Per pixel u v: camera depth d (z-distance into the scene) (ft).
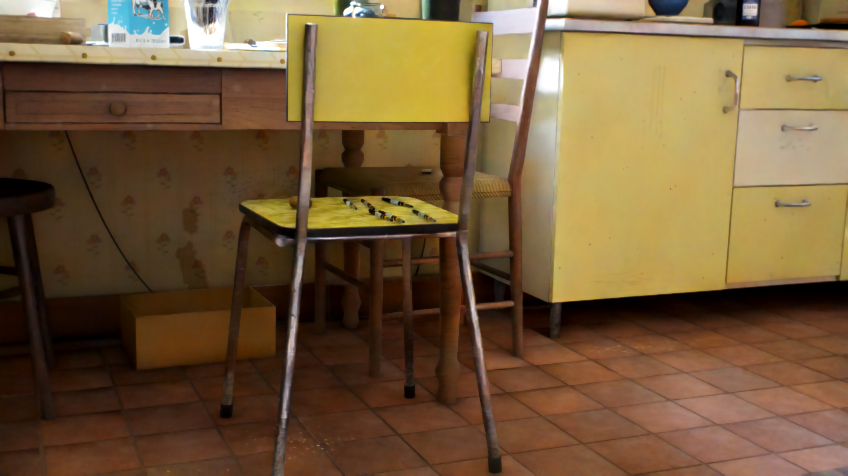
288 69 5.234
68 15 8.271
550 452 6.349
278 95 6.378
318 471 5.963
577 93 8.550
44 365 6.675
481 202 10.002
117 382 7.518
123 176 8.645
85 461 6.038
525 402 7.288
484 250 9.985
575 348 8.734
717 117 9.157
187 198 8.888
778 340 9.185
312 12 9.054
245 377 7.706
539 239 8.942
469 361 8.267
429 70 5.472
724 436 6.712
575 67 8.501
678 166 9.079
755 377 8.036
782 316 10.094
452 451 6.322
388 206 6.464
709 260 9.389
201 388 7.423
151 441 6.374
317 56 5.260
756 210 9.508
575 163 8.655
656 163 8.981
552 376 7.946
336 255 9.519
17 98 5.793
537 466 6.120
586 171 8.711
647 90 8.818
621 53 8.654
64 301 8.597
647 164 8.945
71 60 5.703
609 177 8.812
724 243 9.425
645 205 9.008
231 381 6.763
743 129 9.293
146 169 8.711
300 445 6.361
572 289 8.853
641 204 8.990
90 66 5.917
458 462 6.149
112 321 8.781
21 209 6.587
